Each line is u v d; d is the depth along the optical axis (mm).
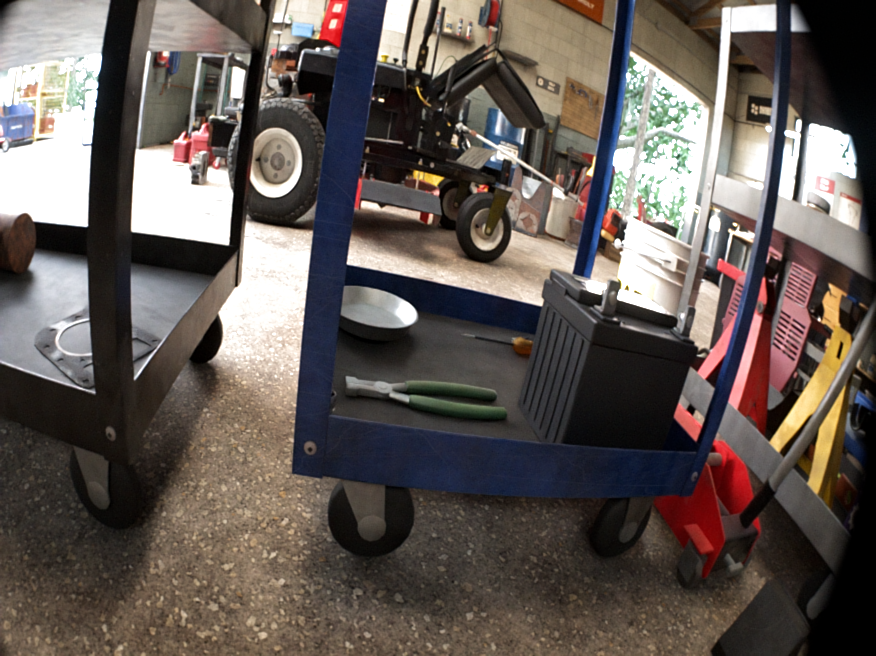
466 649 403
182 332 472
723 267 1446
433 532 547
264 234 1613
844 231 377
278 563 448
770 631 319
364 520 454
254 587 411
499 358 724
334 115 302
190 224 1546
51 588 297
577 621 447
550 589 489
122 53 228
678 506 573
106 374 300
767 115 5022
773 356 1104
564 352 490
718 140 694
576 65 5546
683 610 460
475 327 825
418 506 584
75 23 323
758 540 595
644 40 5439
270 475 566
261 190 1710
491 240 1992
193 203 1873
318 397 370
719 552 463
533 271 2158
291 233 1705
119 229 274
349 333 667
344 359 599
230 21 435
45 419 308
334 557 477
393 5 5096
